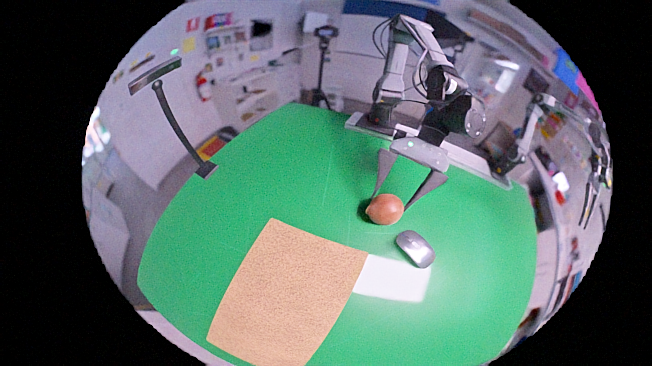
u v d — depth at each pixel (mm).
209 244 237
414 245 287
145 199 863
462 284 240
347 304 212
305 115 571
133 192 819
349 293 226
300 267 249
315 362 89
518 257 274
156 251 164
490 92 2713
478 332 111
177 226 234
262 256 249
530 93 1005
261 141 451
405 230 329
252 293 193
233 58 1137
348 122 518
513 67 1420
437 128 235
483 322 136
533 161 892
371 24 1248
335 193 370
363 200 367
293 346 119
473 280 244
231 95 1182
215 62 963
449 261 283
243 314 152
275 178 373
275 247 267
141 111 476
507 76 1903
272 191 349
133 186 862
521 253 283
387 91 403
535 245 299
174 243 204
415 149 267
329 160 433
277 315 171
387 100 424
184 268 176
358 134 528
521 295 160
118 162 893
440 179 275
